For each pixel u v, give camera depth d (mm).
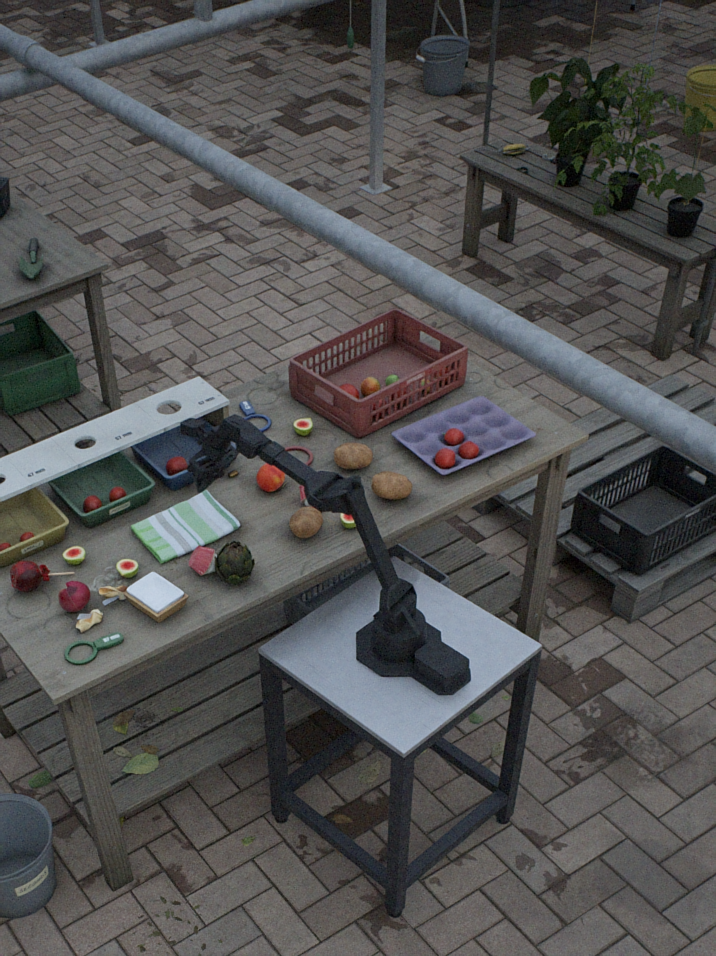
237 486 3025
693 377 4639
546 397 4629
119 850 3087
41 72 1712
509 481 3060
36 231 4154
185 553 2850
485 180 5129
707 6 7386
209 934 3081
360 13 7782
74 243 4069
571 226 5561
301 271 5463
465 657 2665
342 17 7759
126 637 2673
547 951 2972
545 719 3495
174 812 3364
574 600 3831
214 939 3069
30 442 4246
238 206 5973
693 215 4405
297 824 3301
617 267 5275
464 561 3638
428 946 3011
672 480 3888
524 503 3965
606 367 1042
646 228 4562
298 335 5079
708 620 3723
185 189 6158
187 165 6359
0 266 3994
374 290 5297
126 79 7290
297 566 2795
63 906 3174
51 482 2996
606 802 3272
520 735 2961
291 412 3234
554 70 6874
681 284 4488
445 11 7683
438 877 3146
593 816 3246
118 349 5116
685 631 3698
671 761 3350
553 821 3242
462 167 6084
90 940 3096
